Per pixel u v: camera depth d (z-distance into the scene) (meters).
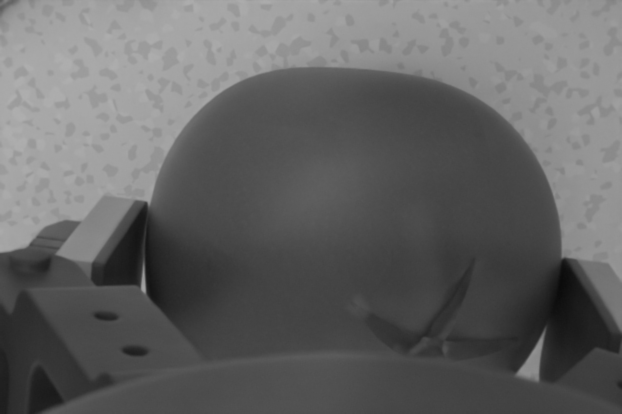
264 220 0.161
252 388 0.060
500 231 0.171
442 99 0.175
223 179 0.166
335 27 0.209
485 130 0.174
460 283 0.170
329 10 0.208
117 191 0.219
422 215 0.164
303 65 0.211
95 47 0.209
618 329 0.157
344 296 0.162
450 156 0.168
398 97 0.172
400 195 0.163
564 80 0.213
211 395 0.060
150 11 0.207
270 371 0.062
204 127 0.176
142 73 0.211
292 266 0.160
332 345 0.166
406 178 0.164
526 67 0.212
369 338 0.167
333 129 0.165
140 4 0.207
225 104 0.176
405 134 0.167
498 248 0.171
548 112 0.215
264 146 0.165
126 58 0.210
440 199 0.166
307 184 0.161
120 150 0.216
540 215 0.176
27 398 0.125
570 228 0.222
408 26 0.209
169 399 0.060
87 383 0.106
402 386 0.059
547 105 0.214
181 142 0.180
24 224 0.220
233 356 0.168
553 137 0.216
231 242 0.163
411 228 0.164
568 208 0.221
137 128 0.214
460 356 0.176
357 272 0.162
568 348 0.177
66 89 0.212
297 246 0.160
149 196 0.219
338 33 0.209
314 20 0.208
